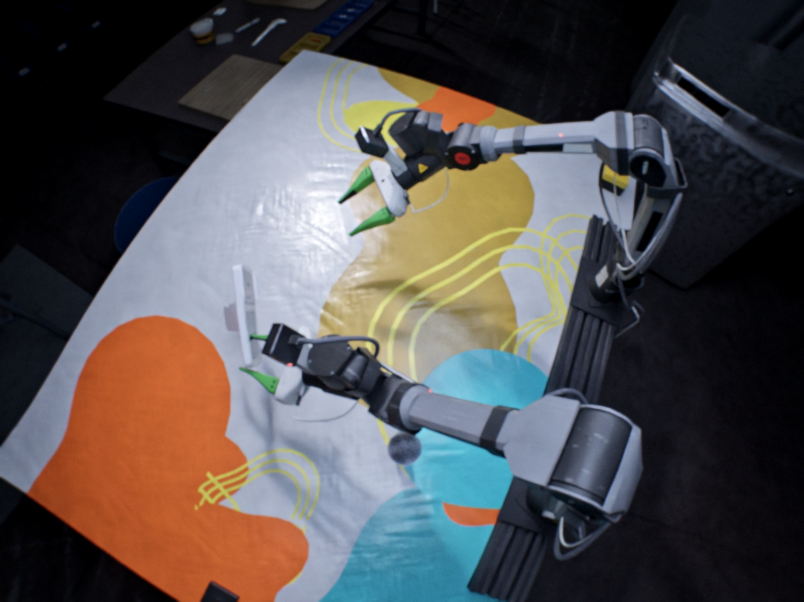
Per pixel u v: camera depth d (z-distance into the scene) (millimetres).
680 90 1121
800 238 2075
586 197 976
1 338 1097
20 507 923
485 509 683
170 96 1396
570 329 797
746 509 1401
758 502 1414
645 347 1699
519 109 2256
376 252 876
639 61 2696
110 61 2382
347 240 884
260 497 670
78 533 1247
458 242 897
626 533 1368
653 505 1414
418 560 642
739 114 1025
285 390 572
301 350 508
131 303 799
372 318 817
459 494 693
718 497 1421
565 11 2917
